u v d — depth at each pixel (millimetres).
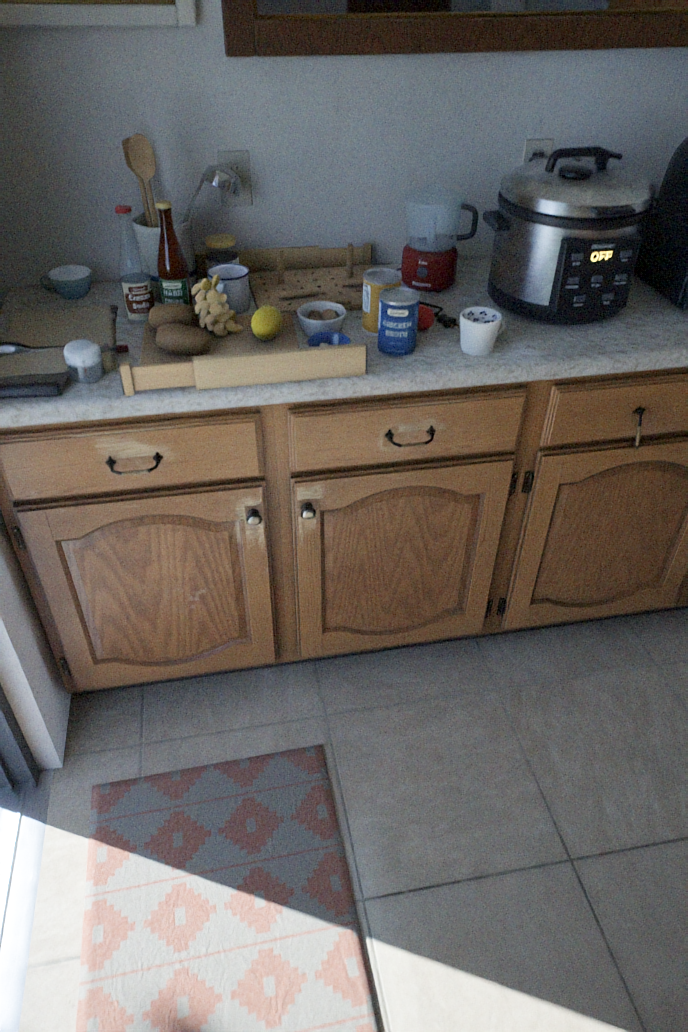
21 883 1542
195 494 1464
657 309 1609
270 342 1430
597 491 1673
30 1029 1347
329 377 1357
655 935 1479
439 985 1406
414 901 1522
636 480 1674
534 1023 1361
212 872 1559
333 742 1809
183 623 1687
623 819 1665
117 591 1588
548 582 1839
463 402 1448
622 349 1460
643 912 1512
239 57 1489
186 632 1707
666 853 1607
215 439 1393
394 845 1612
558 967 1432
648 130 1734
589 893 1539
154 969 1417
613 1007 1382
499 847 1612
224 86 1515
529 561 1773
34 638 1636
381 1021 1360
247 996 1384
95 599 1591
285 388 1343
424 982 1409
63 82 1461
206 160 1594
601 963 1439
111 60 1453
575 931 1482
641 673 1985
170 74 1485
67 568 1526
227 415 1380
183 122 1541
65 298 1616
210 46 1469
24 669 1539
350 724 1850
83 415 1300
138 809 1665
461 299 1643
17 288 1661
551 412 1511
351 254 1660
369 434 1452
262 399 1347
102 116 1508
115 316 1550
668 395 1534
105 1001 1377
